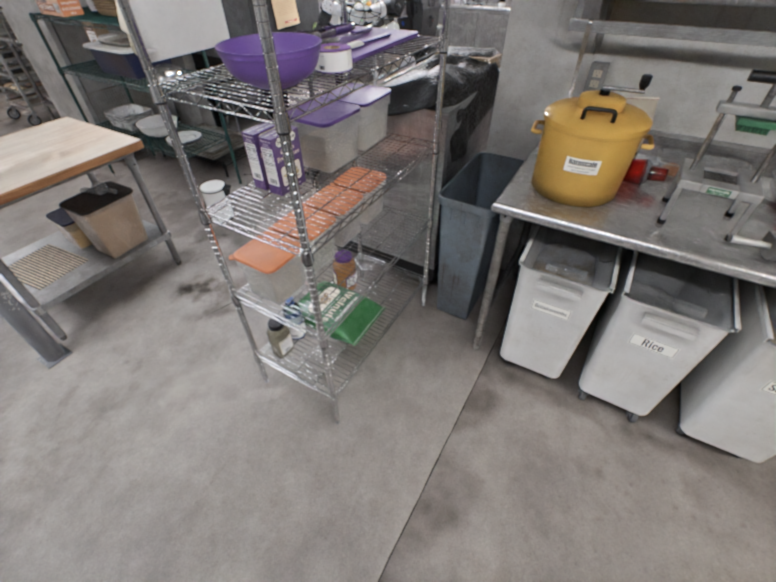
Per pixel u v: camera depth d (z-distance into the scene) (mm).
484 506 1503
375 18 2785
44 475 1614
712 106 1550
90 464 1645
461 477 1584
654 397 1556
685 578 1329
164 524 1474
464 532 1440
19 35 3284
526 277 1518
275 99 822
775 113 1081
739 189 1183
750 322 1346
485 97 1961
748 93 1476
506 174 2084
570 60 1700
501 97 1933
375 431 1735
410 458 1644
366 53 1189
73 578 1354
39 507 1524
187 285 2475
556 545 1405
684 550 1388
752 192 1164
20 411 1834
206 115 4126
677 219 1355
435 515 1483
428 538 1427
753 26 1371
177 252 2578
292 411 1813
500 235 1559
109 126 3322
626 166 1344
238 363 2020
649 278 1984
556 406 1813
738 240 1184
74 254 2298
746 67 1439
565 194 1409
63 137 2122
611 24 1371
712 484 1550
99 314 2296
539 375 1939
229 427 1759
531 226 2262
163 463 1644
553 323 1594
